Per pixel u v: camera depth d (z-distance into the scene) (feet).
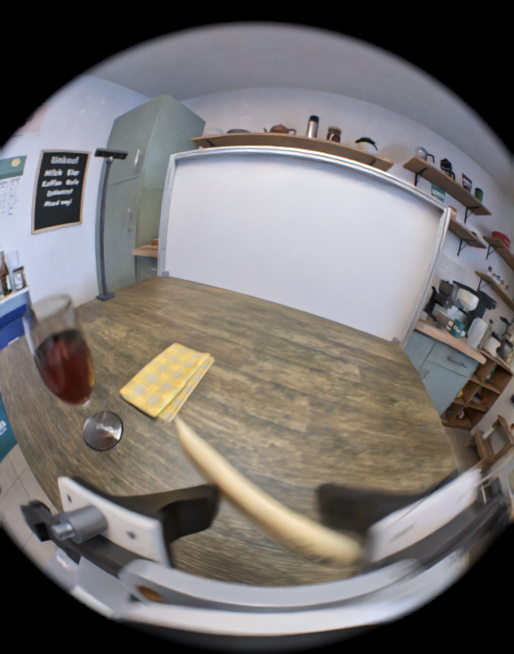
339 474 0.721
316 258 2.132
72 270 3.226
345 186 1.598
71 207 2.358
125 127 1.829
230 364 1.324
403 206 1.441
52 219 2.022
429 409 1.156
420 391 1.368
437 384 2.670
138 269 3.526
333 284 2.206
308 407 1.096
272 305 2.447
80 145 1.477
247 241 2.293
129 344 1.273
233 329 1.745
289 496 0.622
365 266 1.968
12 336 1.523
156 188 3.018
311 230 1.994
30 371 0.709
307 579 0.281
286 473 0.720
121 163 2.370
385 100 1.152
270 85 1.842
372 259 1.898
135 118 1.696
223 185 2.000
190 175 2.014
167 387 0.993
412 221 1.480
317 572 0.305
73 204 2.366
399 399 1.247
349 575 0.263
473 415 3.648
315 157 1.457
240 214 2.145
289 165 1.664
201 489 0.263
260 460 0.766
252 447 0.820
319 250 2.076
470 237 1.998
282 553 0.393
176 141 2.615
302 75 1.259
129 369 1.067
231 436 0.854
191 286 2.585
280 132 2.435
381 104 1.365
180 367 1.158
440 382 2.628
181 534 0.174
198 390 1.067
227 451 0.779
